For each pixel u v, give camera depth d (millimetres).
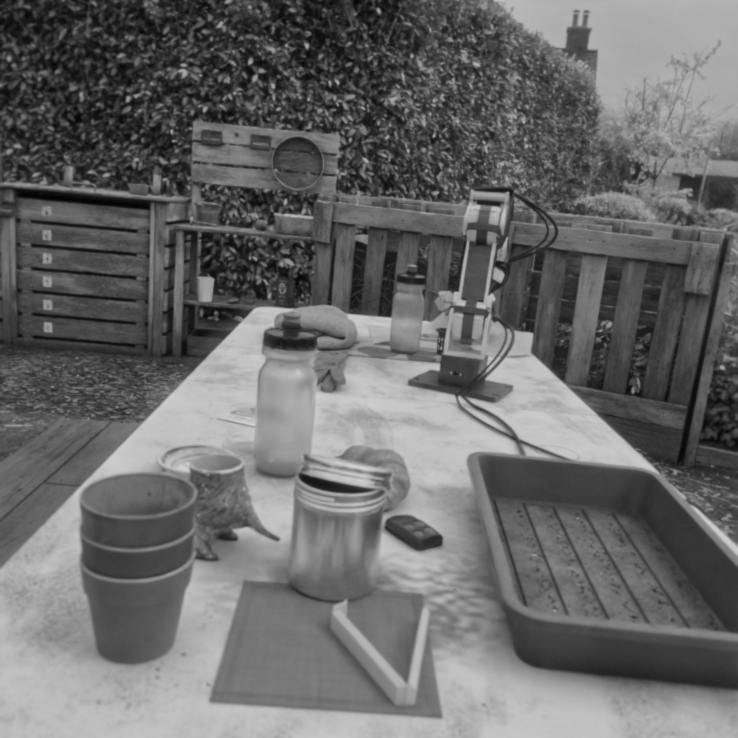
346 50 5678
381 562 722
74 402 3520
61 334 4523
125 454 938
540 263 4329
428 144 6873
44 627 570
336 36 5679
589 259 3440
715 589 690
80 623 579
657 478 874
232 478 684
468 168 7871
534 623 548
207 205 4548
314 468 637
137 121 5661
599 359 3522
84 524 514
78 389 3740
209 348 4637
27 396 3552
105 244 4399
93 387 3778
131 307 4488
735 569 665
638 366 3452
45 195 4758
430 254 3767
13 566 652
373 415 1207
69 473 2685
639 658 566
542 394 1453
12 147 5697
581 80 11694
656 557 780
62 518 751
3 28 5601
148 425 1055
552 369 3625
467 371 1391
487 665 575
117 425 3246
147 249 4407
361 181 6077
